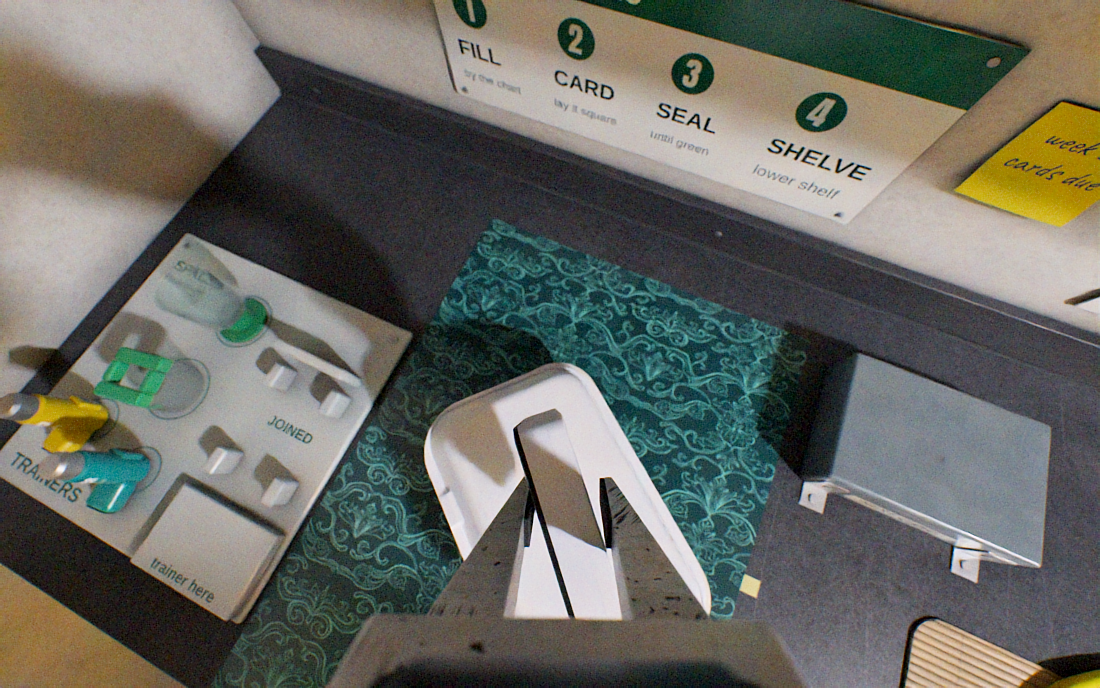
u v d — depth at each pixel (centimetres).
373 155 55.7
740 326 46.6
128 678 76.0
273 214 52.9
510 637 7.0
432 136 53.9
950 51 25.9
